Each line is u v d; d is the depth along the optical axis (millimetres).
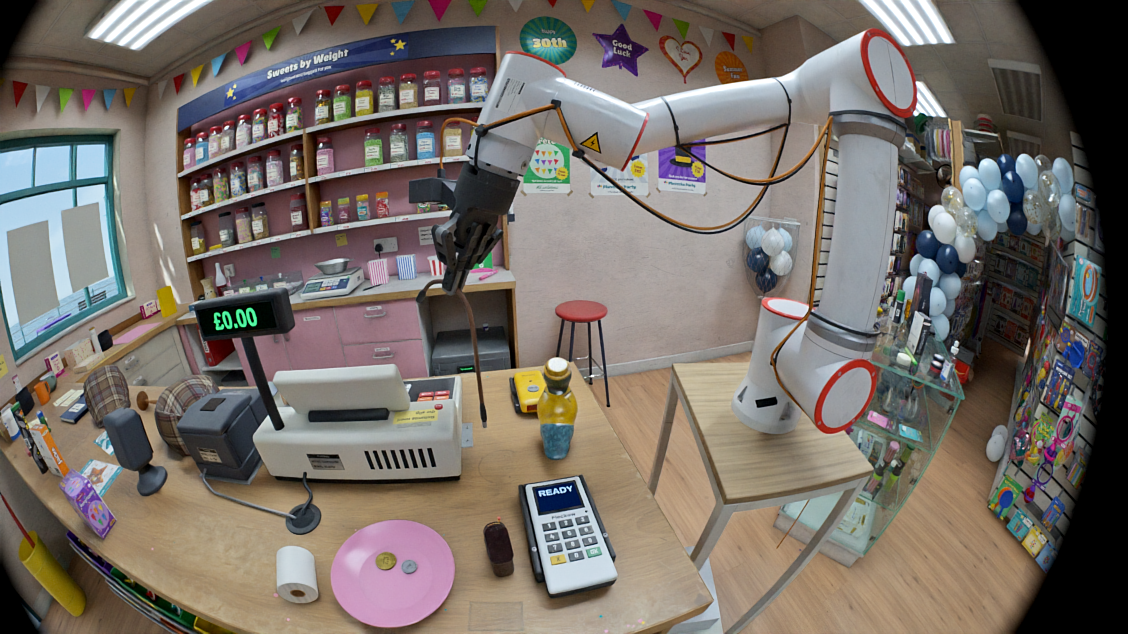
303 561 276
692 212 2221
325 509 404
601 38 1719
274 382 411
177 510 304
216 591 212
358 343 1728
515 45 1686
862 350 285
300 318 1624
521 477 492
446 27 1577
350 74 1568
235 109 1445
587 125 325
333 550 337
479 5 1506
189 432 369
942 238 973
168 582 178
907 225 2554
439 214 1817
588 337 2261
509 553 312
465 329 2223
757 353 506
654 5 1661
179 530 271
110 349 913
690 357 2611
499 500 448
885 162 218
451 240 387
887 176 222
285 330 378
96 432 367
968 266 1014
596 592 300
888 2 554
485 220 426
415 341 1778
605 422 612
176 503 317
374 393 455
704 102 370
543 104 324
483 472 504
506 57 318
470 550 365
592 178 2043
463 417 646
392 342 1758
